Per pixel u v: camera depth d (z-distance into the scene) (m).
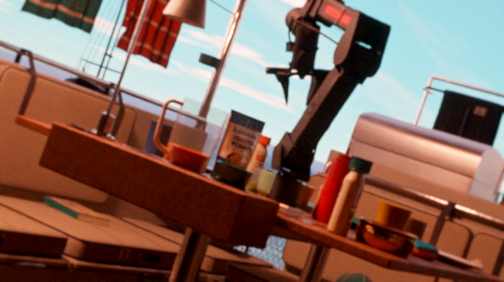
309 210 2.448
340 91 1.937
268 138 2.908
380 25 1.939
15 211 2.707
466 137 5.383
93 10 3.176
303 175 2.037
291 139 2.030
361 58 1.897
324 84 1.960
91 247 2.621
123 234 2.902
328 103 1.948
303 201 2.219
